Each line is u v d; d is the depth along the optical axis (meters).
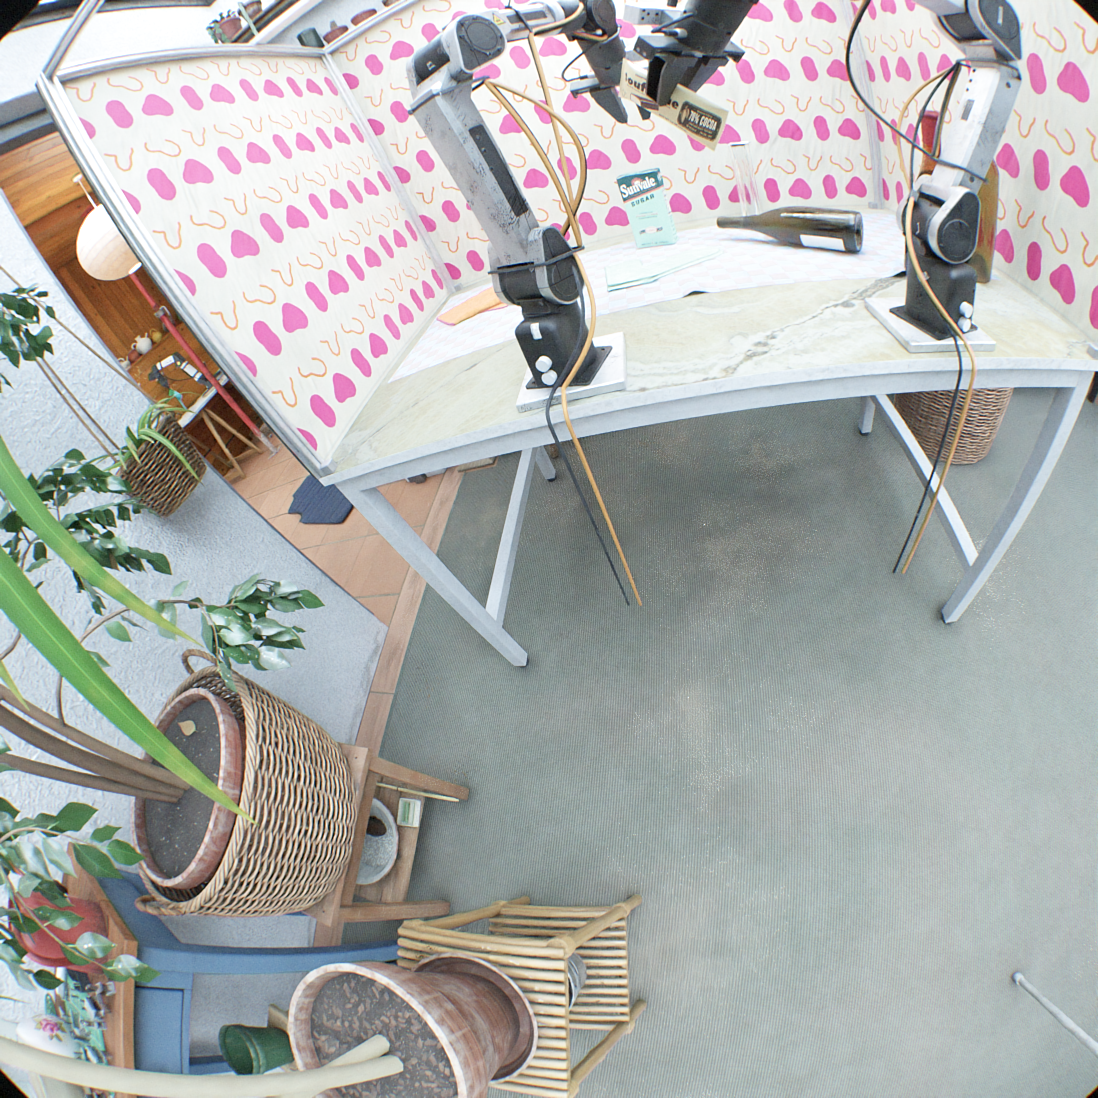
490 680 1.210
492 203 0.346
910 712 0.758
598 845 0.849
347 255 0.695
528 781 0.996
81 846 0.175
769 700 0.917
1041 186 0.213
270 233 0.508
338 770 0.665
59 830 0.171
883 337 0.397
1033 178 0.218
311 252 0.603
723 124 0.310
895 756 0.720
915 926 0.481
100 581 0.196
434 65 0.236
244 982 0.582
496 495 1.693
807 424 1.372
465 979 0.349
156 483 0.621
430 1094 0.181
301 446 0.583
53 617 0.119
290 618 1.085
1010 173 0.257
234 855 0.395
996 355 0.319
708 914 0.678
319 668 1.156
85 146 0.157
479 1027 0.262
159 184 0.295
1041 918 0.320
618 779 0.932
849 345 0.407
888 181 0.607
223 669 0.501
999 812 0.527
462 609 0.953
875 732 0.771
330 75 0.539
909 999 0.379
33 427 0.429
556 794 0.955
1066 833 0.397
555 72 0.589
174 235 0.346
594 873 0.811
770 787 0.800
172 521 0.770
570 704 1.088
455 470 1.912
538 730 1.073
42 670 0.432
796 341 0.440
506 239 0.385
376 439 0.634
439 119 0.267
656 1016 0.560
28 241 0.322
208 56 0.252
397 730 1.205
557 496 1.570
